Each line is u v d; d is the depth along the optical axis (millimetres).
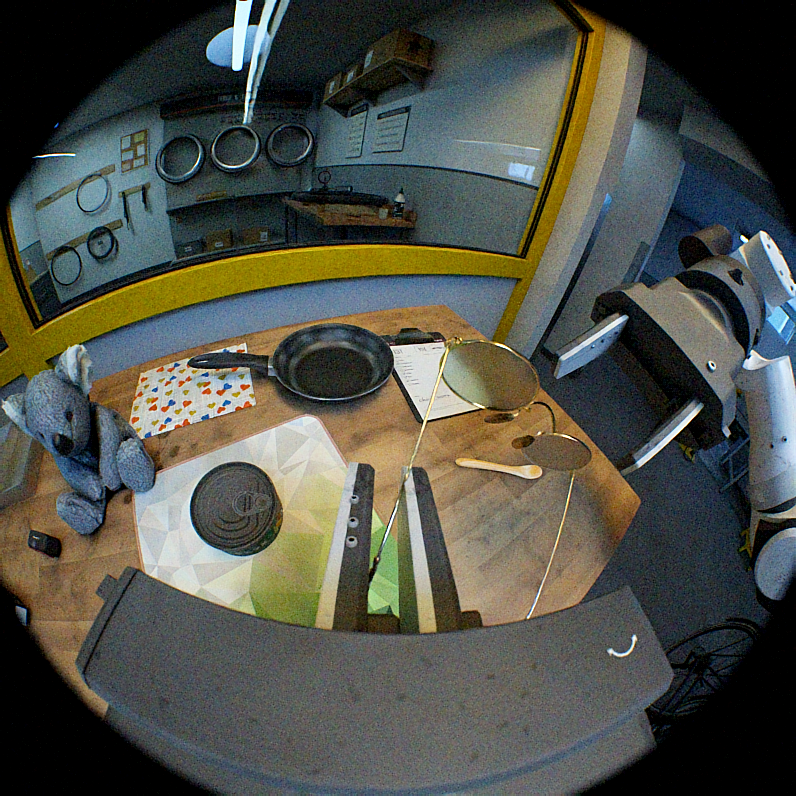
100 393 312
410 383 457
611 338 130
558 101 466
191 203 2191
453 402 441
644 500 1254
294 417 371
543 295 956
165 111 1043
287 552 241
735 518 1106
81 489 165
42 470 170
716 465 1649
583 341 126
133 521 206
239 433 334
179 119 1317
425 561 50
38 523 119
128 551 179
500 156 829
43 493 151
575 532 301
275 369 379
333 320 571
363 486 75
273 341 488
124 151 1141
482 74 608
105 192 1352
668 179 737
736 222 957
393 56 656
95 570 140
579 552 278
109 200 1476
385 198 1464
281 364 413
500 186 910
